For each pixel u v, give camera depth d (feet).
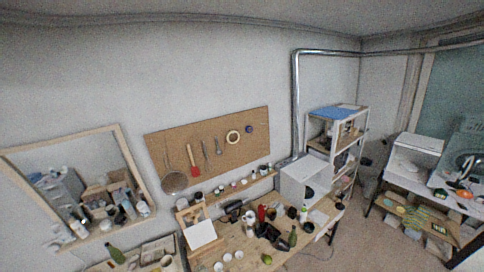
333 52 4.471
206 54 2.890
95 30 1.904
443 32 3.619
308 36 4.123
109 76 2.178
